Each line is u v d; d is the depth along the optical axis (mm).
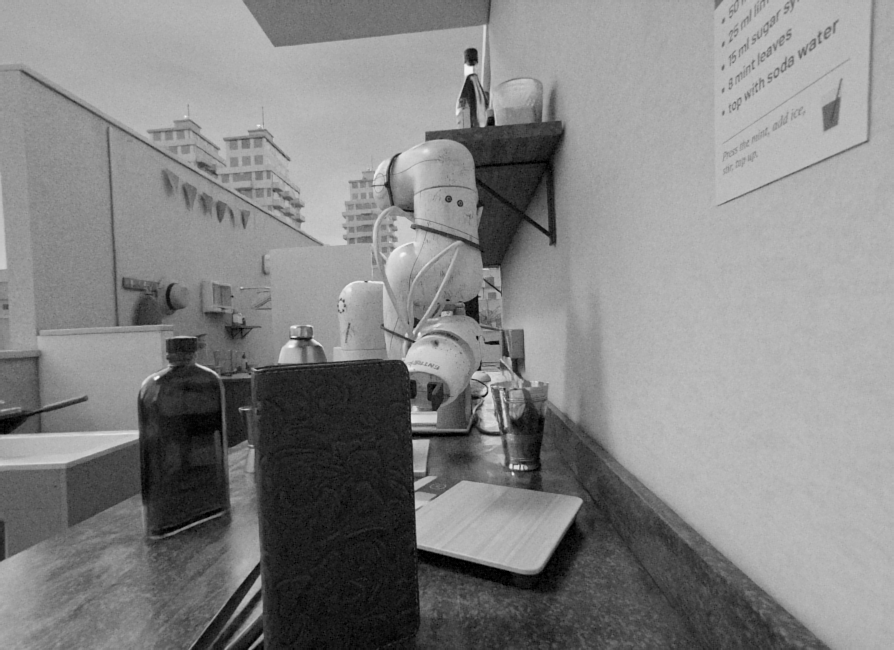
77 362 2379
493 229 1332
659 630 304
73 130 2688
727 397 281
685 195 324
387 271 570
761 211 242
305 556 273
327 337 3667
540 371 1044
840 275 194
